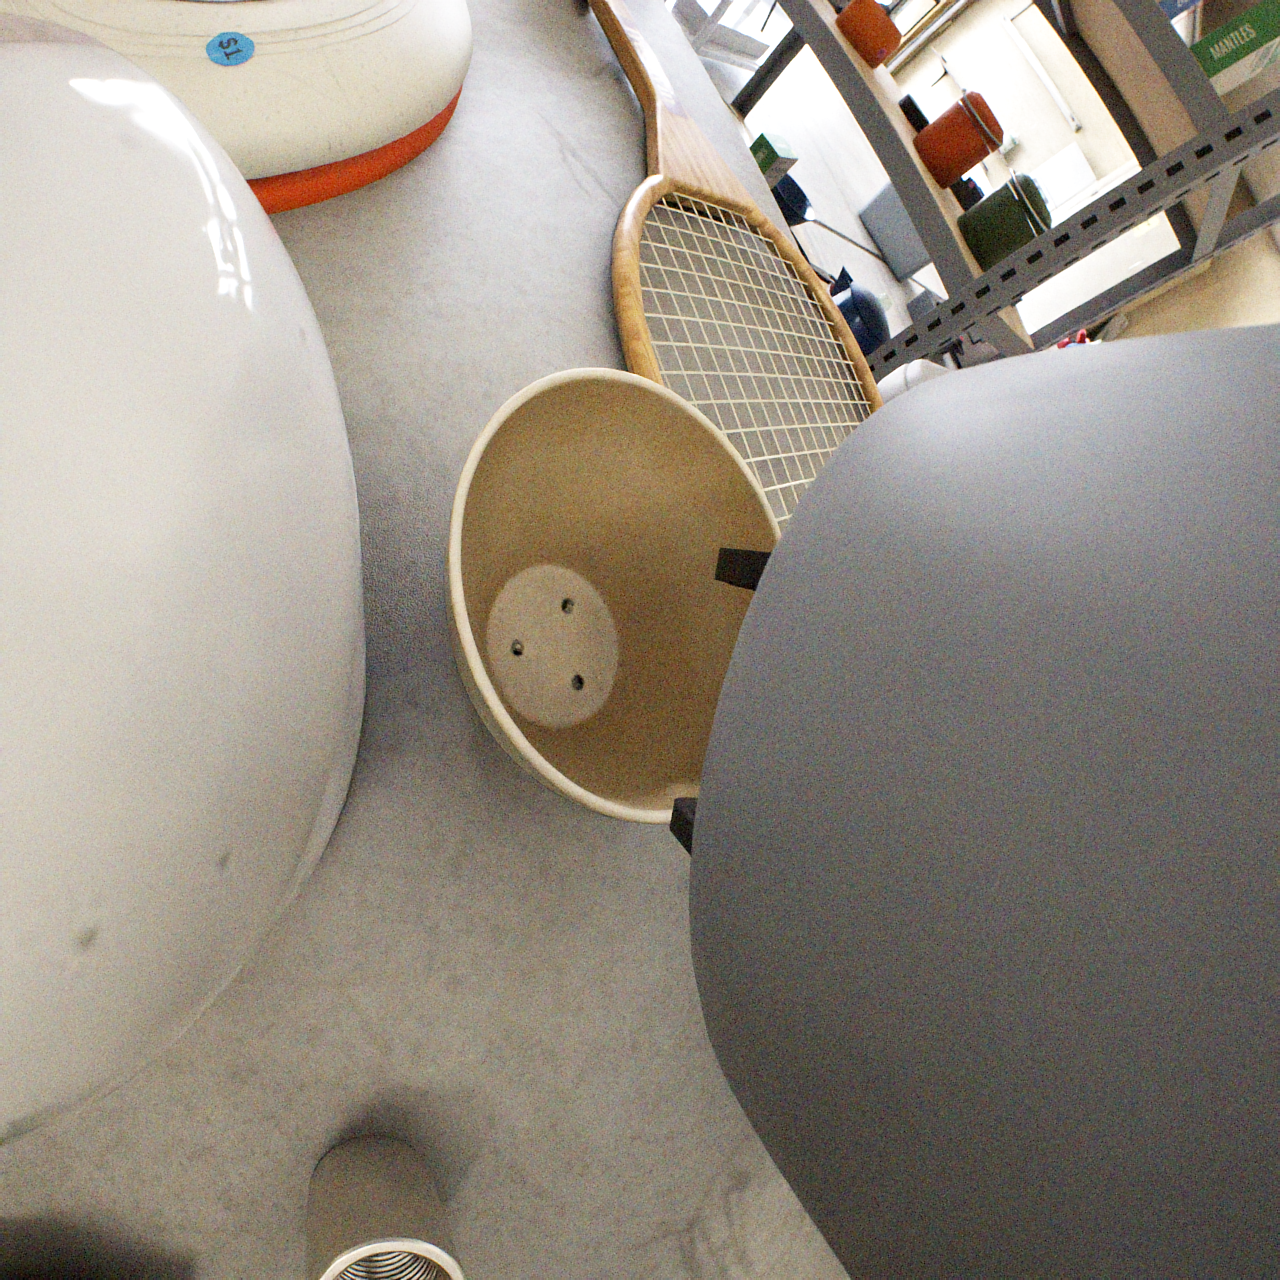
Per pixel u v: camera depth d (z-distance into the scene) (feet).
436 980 0.437
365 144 0.468
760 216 0.980
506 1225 0.404
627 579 0.594
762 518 0.490
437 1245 0.266
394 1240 0.249
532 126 0.723
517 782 0.528
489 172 0.651
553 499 0.514
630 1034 0.538
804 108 9.013
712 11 5.190
